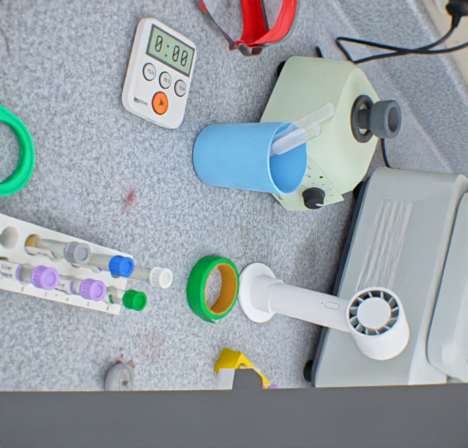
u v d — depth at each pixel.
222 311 0.734
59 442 0.077
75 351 0.608
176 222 0.695
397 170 0.931
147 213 0.663
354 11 0.894
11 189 0.531
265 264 0.820
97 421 0.083
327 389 0.092
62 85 0.573
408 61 0.960
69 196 0.589
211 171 0.693
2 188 0.525
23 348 0.565
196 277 0.710
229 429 0.080
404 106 1.069
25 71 0.544
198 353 0.739
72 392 0.093
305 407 0.086
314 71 0.763
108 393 0.093
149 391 0.093
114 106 0.619
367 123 0.756
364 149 0.782
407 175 0.913
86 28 0.586
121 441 0.077
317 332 0.926
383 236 0.896
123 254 0.597
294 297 0.770
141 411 0.086
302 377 0.907
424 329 0.826
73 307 0.602
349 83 0.746
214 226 0.741
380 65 0.990
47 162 0.568
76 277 0.559
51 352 0.587
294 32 0.825
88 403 0.089
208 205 0.731
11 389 0.558
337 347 0.873
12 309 0.554
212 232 0.740
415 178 0.904
